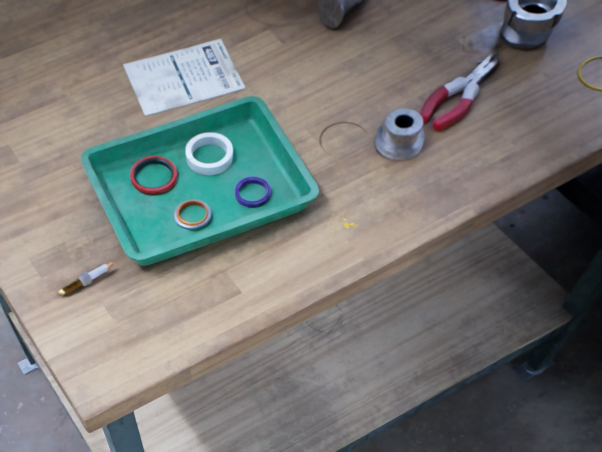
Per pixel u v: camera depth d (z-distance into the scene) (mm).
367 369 1589
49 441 1797
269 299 905
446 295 1669
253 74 1079
